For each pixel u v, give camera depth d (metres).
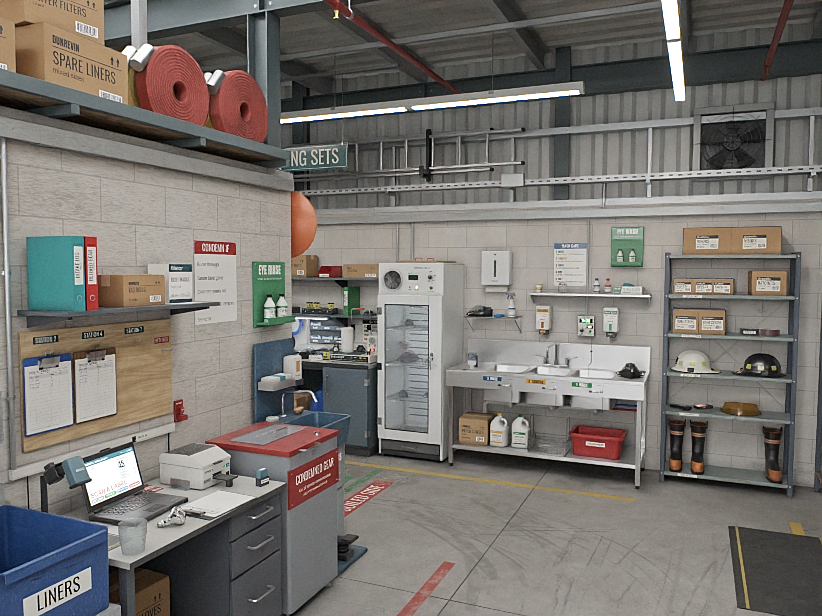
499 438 6.096
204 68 6.275
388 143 6.976
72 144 2.851
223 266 3.858
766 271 5.373
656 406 6.058
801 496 5.381
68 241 2.604
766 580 3.913
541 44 6.163
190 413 3.641
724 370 5.782
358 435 6.459
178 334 3.541
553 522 4.827
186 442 3.618
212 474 3.257
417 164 7.032
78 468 2.619
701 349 5.885
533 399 5.911
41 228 2.785
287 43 6.169
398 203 7.128
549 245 6.361
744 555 4.256
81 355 2.953
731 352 5.792
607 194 6.295
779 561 4.168
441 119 6.901
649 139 5.947
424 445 6.321
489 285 6.547
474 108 6.722
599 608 3.602
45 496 2.702
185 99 3.564
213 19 4.392
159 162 3.313
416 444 6.353
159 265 3.220
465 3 5.225
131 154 3.149
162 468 3.286
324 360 6.711
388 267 6.374
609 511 5.048
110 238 3.115
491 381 5.970
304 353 6.786
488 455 6.557
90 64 2.917
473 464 6.255
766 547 4.379
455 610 3.580
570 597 3.723
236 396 4.003
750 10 5.334
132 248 3.238
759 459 5.749
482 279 6.509
